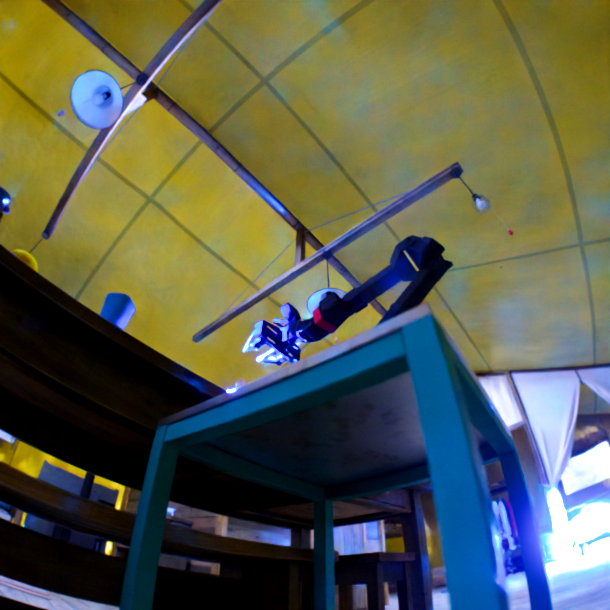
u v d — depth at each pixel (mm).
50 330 528
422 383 273
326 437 518
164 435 487
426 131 2148
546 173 2023
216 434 441
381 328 342
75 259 2898
